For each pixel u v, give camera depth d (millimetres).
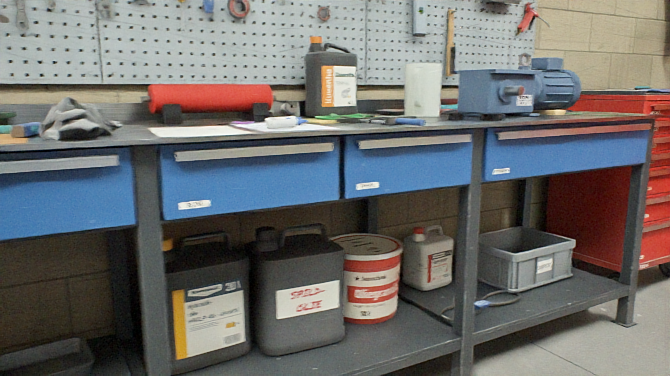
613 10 2931
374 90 2236
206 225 1964
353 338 1784
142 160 1176
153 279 1232
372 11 2143
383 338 1784
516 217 2753
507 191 2744
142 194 1188
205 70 1848
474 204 1713
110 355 1673
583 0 2795
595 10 2856
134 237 1842
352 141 1430
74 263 1758
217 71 1870
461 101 2030
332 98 1939
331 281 1696
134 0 1682
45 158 1068
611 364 1976
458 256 1767
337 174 1424
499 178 1736
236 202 1293
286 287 1629
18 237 1071
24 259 1683
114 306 1771
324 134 1350
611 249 2518
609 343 2138
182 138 1173
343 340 1770
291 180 1358
